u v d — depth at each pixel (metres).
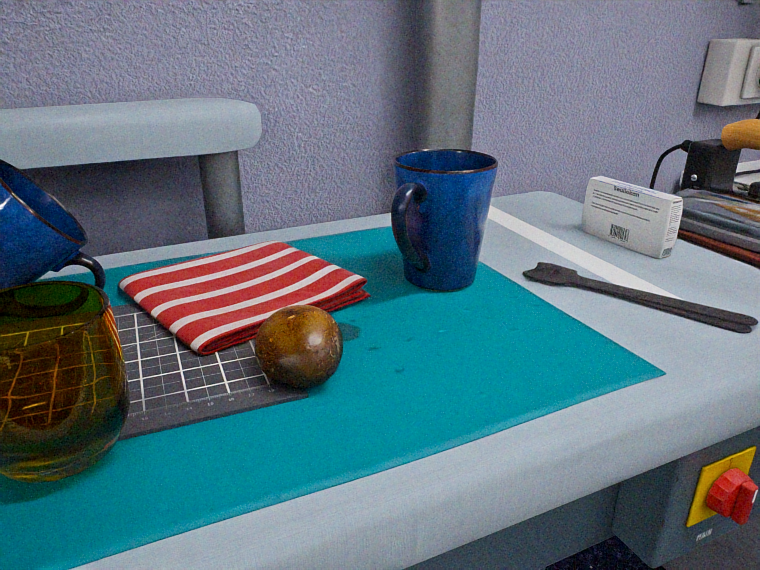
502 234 0.669
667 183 1.123
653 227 0.596
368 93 0.804
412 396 0.384
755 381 0.416
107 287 0.534
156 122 0.584
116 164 0.703
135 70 0.675
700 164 0.767
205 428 0.354
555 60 0.912
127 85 0.677
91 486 0.310
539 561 0.494
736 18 1.040
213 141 0.613
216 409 0.366
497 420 0.361
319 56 0.757
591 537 0.515
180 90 0.703
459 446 0.341
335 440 0.344
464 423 0.358
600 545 1.396
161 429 0.351
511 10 0.848
